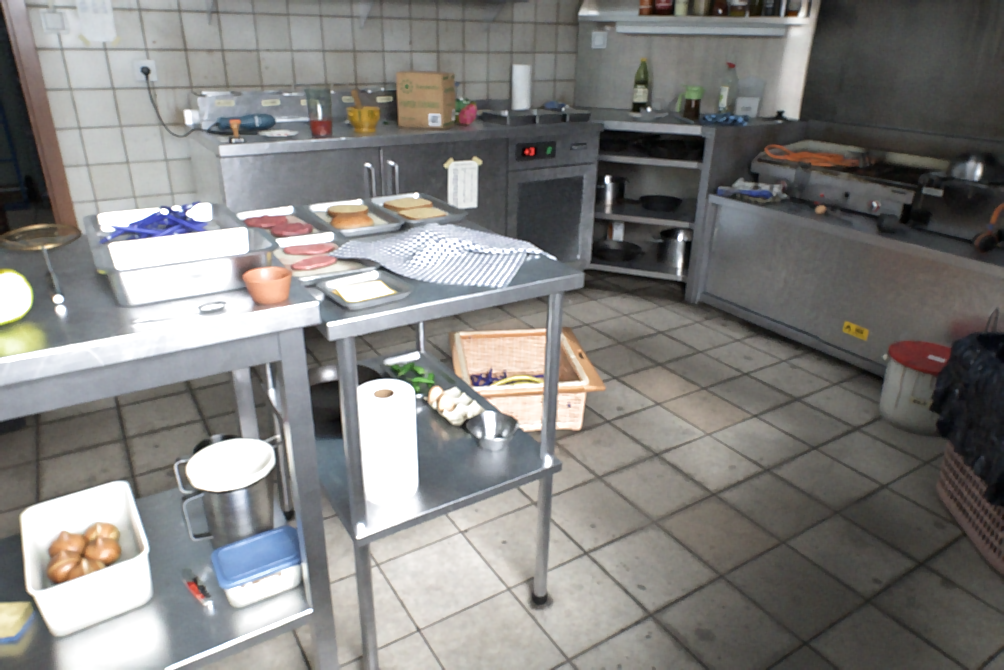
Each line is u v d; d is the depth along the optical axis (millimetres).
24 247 1274
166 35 2827
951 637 1601
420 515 1329
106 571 1217
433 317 1175
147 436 2320
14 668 1163
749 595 1710
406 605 1658
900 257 2653
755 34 3450
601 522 1956
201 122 2804
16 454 2208
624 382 2754
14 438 2293
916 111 3136
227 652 1223
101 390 954
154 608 1290
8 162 5334
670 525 1950
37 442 2274
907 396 2404
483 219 3185
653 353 3013
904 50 3128
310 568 1251
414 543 1860
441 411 1648
